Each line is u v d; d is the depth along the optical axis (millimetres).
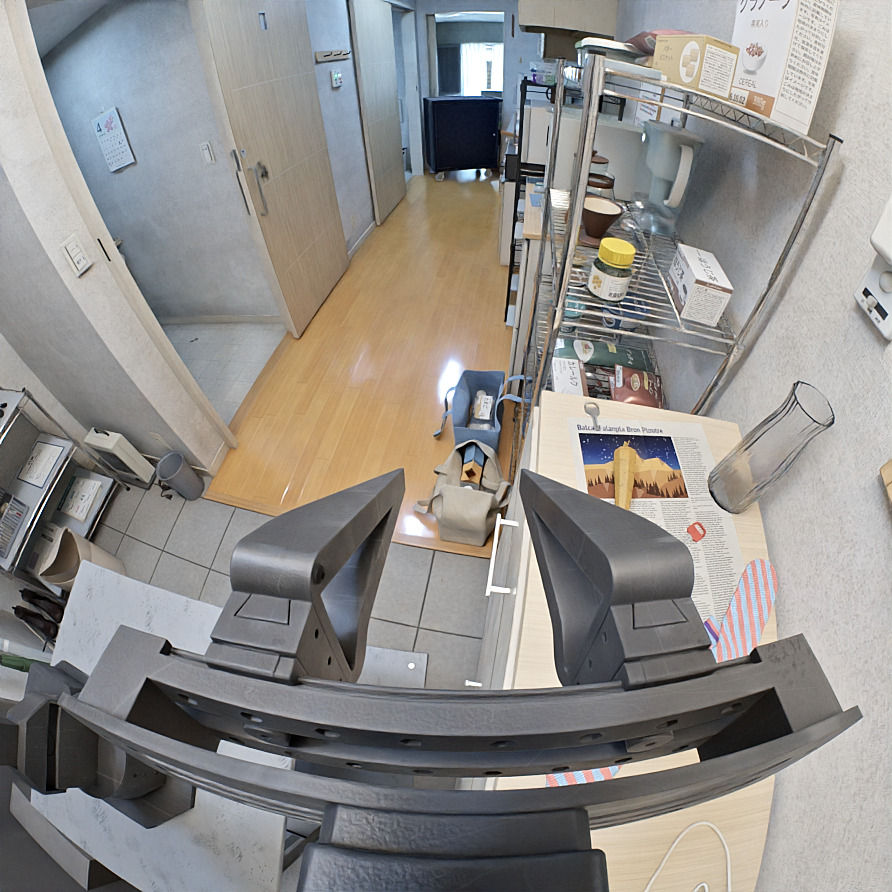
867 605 228
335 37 1546
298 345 2131
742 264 541
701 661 55
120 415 1341
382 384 1918
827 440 338
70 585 1025
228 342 2203
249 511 1528
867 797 119
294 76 1341
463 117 3160
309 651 67
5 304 816
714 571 413
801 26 137
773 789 246
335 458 1673
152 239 1791
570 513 95
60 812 196
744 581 397
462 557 1406
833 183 271
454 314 2234
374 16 1759
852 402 295
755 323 471
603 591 72
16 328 933
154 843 214
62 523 1342
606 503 100
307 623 68
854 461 288
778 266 389
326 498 106
